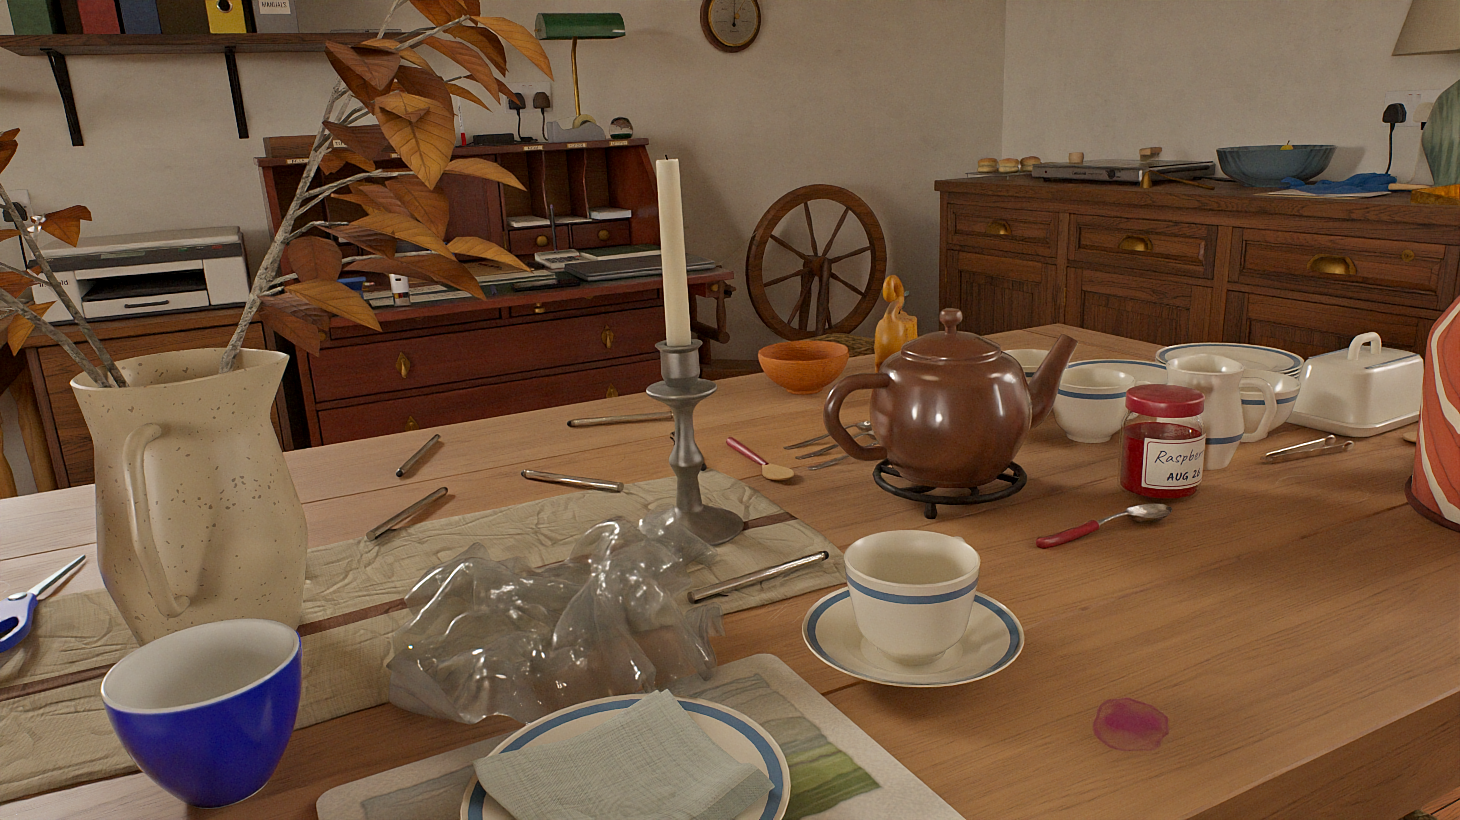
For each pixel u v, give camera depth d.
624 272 2.381
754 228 3.421
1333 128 2.668
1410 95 2.472
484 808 0.513
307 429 2.518
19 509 1.031
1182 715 0.596
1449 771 0.739
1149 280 2.694
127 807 0.558
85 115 2.519
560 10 2.973
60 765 0.595
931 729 0.594
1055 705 0.612
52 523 0.988
